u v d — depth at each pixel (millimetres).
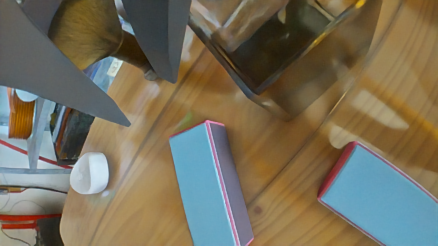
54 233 927
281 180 138
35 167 702
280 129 143
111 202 236
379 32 111
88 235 271
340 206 94
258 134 150
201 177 138
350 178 93
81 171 238
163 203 190
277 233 134
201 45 187
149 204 199
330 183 99
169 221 184
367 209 86
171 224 182
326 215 120
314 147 130
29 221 1228
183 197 144
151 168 202
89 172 216
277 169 141
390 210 79
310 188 128
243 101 159
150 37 57
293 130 138
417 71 96
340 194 95
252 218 145
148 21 52
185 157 147
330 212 119
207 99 176
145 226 200
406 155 97
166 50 56
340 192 95
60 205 1471
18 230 1049
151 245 194
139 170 211
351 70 121
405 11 98
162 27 50
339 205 94
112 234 233
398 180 80
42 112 608
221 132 154
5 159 831
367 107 114
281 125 143
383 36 110
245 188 151
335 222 116
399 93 103
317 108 131
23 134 620
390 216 79
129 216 215
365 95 115
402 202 76
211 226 130
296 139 136
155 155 201
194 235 136
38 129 629
